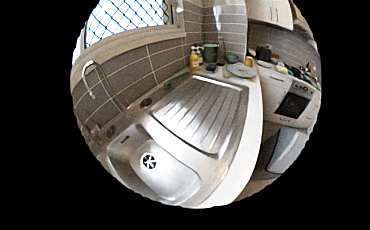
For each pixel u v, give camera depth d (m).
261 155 0.342
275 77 0.639
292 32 0.482
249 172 0.099
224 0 0.524
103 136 0.156
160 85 0.522
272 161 0.167
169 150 0.192
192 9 0.561
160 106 0.373
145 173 0.164
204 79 0.556
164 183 0.142
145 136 0.317
